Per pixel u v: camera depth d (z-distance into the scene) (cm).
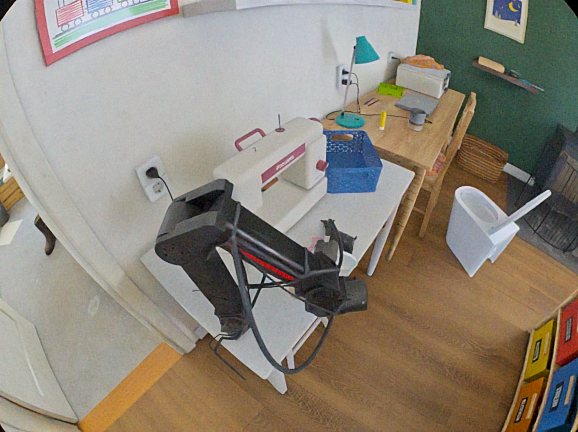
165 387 112.2
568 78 118.1
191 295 69.5
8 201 222.0
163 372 117.8
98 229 63.7
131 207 70.7
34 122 37.2
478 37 164.0
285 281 41.7
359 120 128.7
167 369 119.1
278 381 83.0
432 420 94.4
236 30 69.5
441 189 206.3
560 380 59.1
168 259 34.5
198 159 84.4
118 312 141.1
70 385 103.7
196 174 86.7
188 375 117.6
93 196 58.7
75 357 117.0
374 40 141.3
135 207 71.9
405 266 157.9
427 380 109.3
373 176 89.2
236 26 68.6
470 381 104.0
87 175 55.0
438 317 132.5
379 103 150.0
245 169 60.4
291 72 99.7
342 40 115.6
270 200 82.4
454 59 195.2
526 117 176.9
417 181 114.5
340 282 49.7
